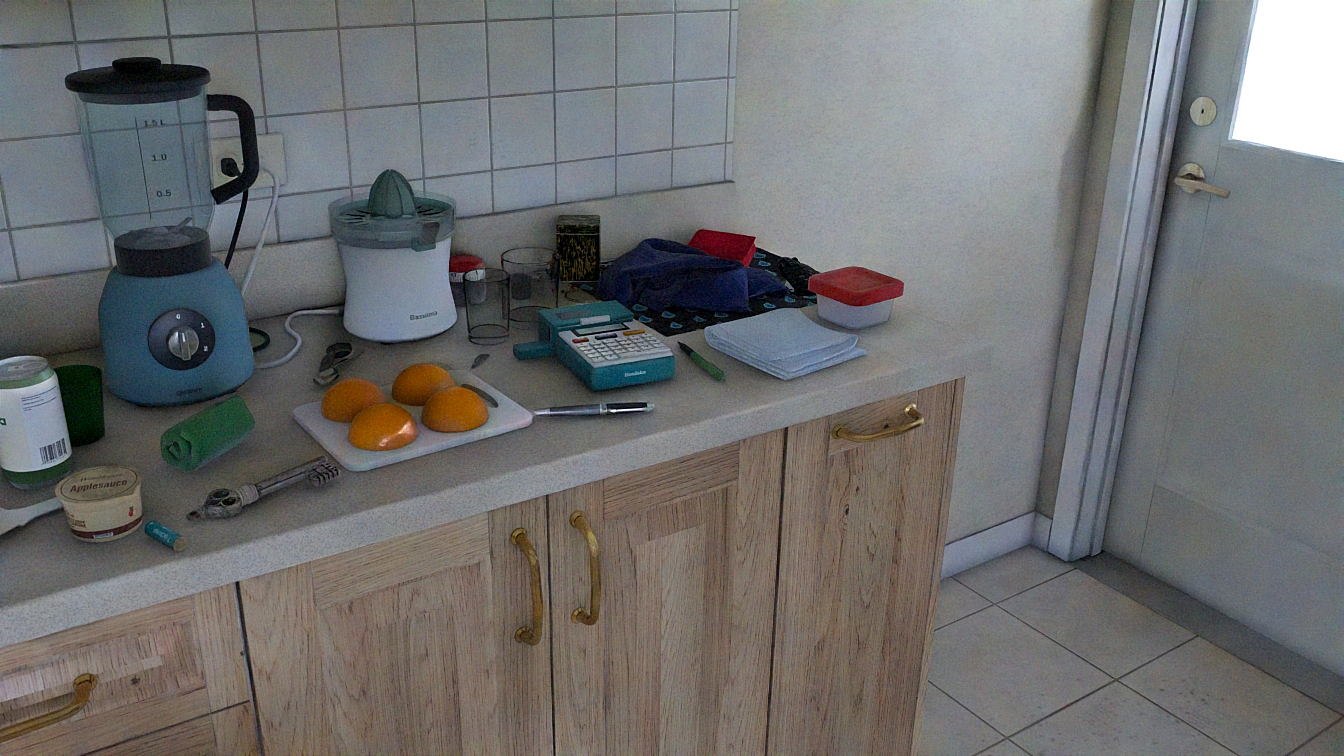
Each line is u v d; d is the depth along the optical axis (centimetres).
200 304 131.7
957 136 230.1
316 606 117.2
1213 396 252.4
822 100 207.9
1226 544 256.6
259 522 110.5
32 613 97.9
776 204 209.8
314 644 118.4
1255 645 250.8
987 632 254.6
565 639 137.3
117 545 106.0
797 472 150.2
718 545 147.4
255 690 116.4
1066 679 239.6
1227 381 248.9
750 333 154.7
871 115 215.6
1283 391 238.7
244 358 138.2
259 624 114.2
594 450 126.4
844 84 209.6
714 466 141.6
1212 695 235.3
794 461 149.2
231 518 111.1
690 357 151.4
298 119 157.0
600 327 150.1
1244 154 235.4
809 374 147.4
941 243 237.6
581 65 178.1
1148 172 247.6
